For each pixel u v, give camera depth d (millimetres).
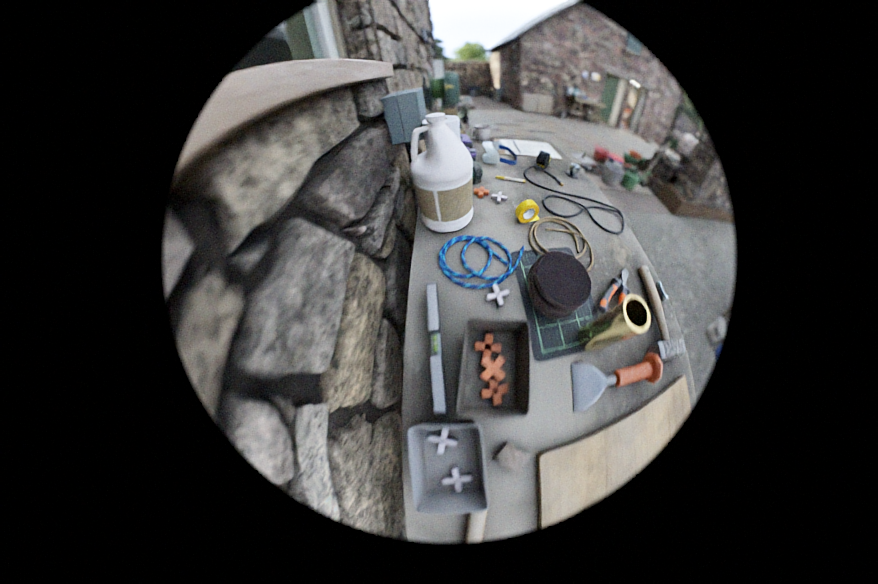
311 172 267
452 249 484
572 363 289
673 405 145
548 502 117
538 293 337
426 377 309
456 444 218
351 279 366
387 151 597
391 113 481
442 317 380
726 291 714
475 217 548
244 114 72
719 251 1042
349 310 330
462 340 348
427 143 561
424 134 544
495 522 112
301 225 215
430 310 345
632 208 1668
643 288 349
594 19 1570
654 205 1698
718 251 1054
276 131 140
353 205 370
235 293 111
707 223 1407
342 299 297
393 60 498
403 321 627
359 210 401
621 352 275
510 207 565
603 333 238
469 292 409
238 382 98
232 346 107
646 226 1479
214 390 52
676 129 4043
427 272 449
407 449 224
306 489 80
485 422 250
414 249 495
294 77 110
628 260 406
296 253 202
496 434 234
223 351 77
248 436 62
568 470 152
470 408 251
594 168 2215
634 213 1615
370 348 386
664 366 219
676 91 2051
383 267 584
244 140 100
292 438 126
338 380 251
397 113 483
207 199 85
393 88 585
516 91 4296
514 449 199
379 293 460
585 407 226
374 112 412
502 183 649
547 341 323
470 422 225
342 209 328
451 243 486
